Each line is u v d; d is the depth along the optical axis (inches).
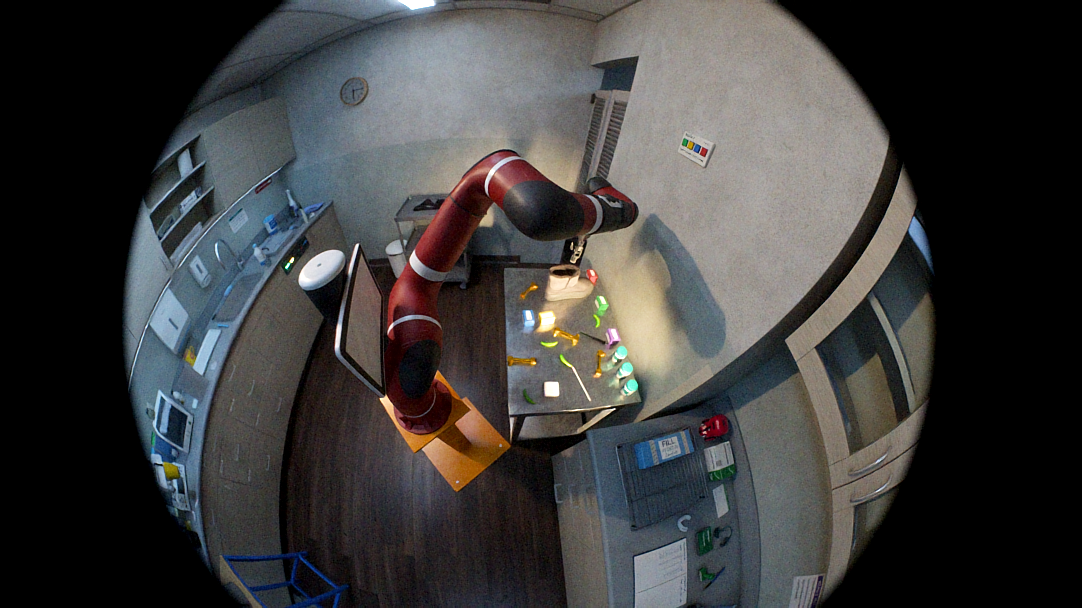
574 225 15.28
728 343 19.28
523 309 42.27
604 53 32.07
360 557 31.47
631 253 38.46
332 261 10.20
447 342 74.85
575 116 55.17
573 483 35.91
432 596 29.43
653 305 32.94
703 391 26.41
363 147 52.93
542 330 39.94
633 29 19.27
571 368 36.15
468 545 40.58
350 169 57.55
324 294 10.01
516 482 52.22
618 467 26.06
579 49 36.82
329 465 44.95
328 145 47.64
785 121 7.20
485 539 42.17
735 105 11.62
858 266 5.05
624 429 29.29
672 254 27.92
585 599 22.14
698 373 23.44
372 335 14.77
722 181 17.42
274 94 21.27
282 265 45.42
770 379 21.70
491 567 37.54
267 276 39.18
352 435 52.04
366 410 57.34
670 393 28.31
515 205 14.21
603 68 41.22
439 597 29.64
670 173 25.52
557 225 14.38
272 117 25.19
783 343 17.90
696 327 24.16
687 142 20.23
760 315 15.33
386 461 50.11
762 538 13.78
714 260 20.78
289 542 24.76
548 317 39.72
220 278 30.65
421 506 44.88
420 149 58.87
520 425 39.23
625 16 18.61
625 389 33.07
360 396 59.43
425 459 52.59
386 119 47.83
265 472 29.25
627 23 19.54
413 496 46.06
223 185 18.98
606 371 36.39
